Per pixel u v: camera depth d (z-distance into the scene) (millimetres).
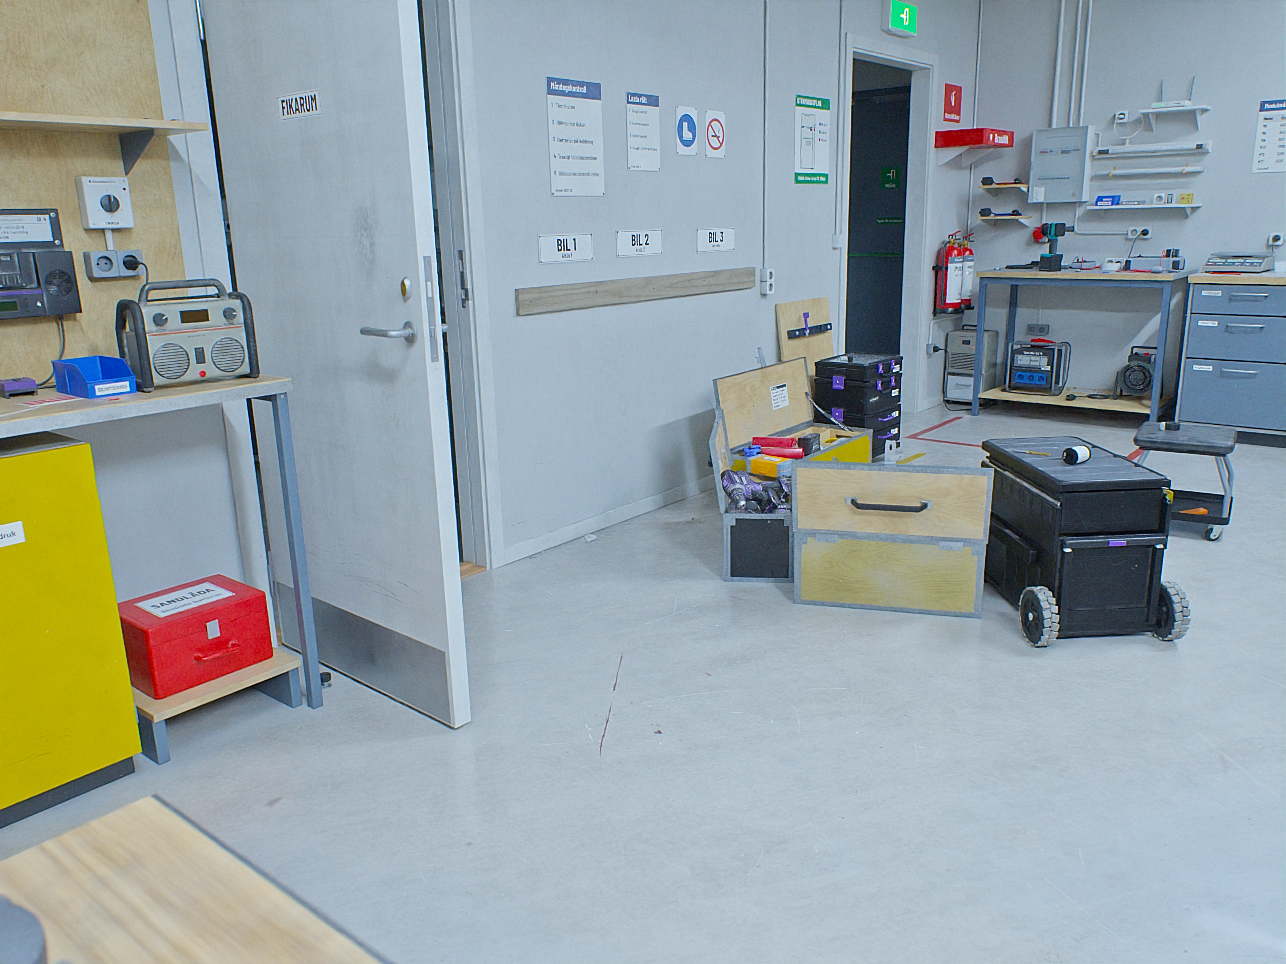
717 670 2890
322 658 2964
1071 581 2963
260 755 2485
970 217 6696
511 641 3123
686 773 2360
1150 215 6020
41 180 2418
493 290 3589
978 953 1767
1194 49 5699
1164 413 6204
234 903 562
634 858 2051
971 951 1772
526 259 3690
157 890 575
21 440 2224
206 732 2604
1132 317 6203
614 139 3959
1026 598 3022
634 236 4130
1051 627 2914
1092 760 2374
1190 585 3450
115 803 2292
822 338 5351
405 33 2156
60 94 2423
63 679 2212
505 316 3651
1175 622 2939
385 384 2456
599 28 3807
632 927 1852
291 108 2476
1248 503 4376
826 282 5393
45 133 2410
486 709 2692
